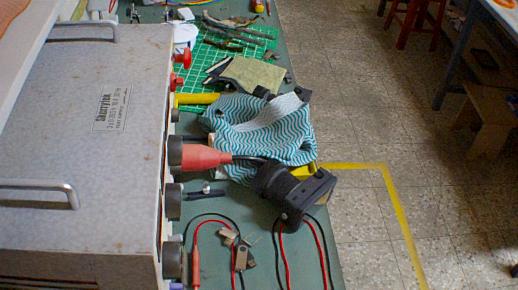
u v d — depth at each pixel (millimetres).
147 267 460
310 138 969
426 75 2881
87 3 973
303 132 957
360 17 3360
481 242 1929
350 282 1732
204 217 854
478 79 2599
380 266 1798
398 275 1772
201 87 1131
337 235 1893
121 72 654
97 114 583
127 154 538
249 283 764
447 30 3001
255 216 870
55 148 531
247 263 787
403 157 2283
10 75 404
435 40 3060
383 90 2688
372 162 2232
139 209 483
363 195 2069
